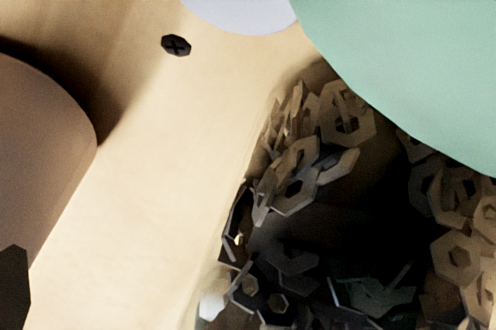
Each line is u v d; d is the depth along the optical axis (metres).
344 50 0.196
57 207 0.309
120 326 0.435
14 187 0.292
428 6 0.181
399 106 0.203
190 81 0.296
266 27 0.252
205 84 0.295
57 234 0.390
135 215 0.362
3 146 0.292
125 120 0.320
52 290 0.428
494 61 0.186
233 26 0.255
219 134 0.311
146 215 0.360
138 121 0.319
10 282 0.103
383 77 0.198
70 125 0.308
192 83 0.297
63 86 0.316
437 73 0.193
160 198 0.348
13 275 0.105
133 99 0.311
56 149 0.304
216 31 0.277
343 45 0.195
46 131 0.301
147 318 0.421
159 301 0.407
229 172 0.325
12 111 0.297
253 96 0.293
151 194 0.348
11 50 0.310
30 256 0.301
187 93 0.301
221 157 0.320
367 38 0.191
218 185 0.332
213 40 0.280
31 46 0.306
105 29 0.290
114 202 0.359
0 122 0.294
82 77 0.310
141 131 0.322
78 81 0.312
